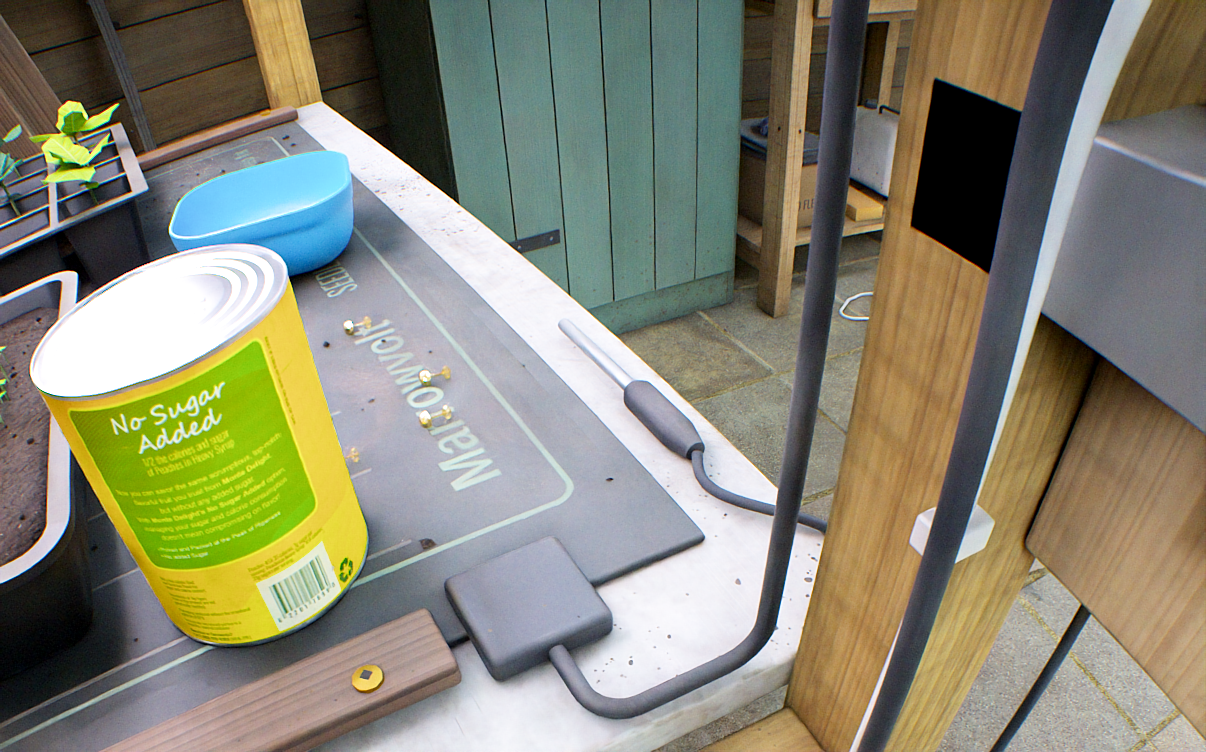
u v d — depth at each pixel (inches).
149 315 7.90
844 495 7.39
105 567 11.46
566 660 9.64
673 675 9.79
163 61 50.15
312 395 8.88
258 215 17.20
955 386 5.47
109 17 44.93
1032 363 5.02
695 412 12.58
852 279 77.91
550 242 61.96
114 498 8.34
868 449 6.76
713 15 51.21
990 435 4.39
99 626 10.78
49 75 47.27
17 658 10.01
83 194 16.58
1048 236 3.76
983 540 5.78
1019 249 3.41
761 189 69.59
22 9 44.04
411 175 19.53
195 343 7.38
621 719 9.50
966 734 47.05
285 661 10.14
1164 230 3.40
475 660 10.13
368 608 10.53
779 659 9.82
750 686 9.84
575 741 9.38
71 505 9.30
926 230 4.96
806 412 6.83
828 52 4.41
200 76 52.22
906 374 5.90
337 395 13.33
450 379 13.29
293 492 9.05
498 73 49.32
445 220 17.49
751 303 75.45
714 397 66.72
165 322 7.74
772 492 11.44
